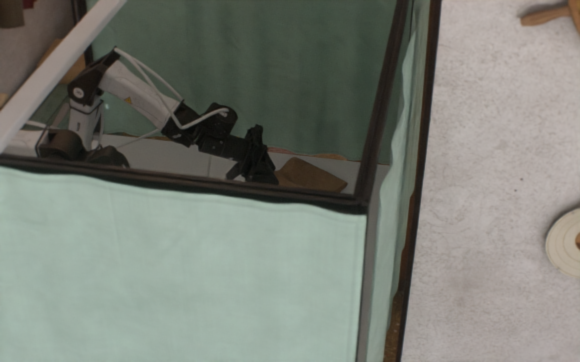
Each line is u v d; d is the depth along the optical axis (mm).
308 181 2354
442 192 1461
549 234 1448
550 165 1387
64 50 1255
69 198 1046
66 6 4093
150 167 2422
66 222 1069
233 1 2246
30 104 1131
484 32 1271
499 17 1252
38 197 1048
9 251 1122
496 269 1539
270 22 2262
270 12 2244
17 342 1229
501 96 1330
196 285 1081
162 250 1056
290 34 2262
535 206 1441
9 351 1256
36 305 1184
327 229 987
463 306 1607
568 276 1518
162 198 1007
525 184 1419
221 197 993
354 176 2387
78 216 1064
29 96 1147
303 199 991
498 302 1585
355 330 1068
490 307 1596
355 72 2280
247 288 1073
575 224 1436
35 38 3806
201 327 1125
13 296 1170
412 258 1750
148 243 1054
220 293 1088
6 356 1267
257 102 2407
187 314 1116
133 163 2439
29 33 3739
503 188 1432
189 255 1053
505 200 1446
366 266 2087
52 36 3983
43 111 3517
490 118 1357
